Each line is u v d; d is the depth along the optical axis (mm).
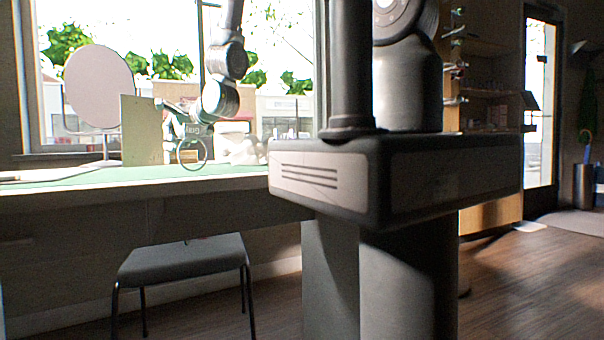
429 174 310
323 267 1052
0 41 1403
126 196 502
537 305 1621
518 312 1562
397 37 439
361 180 289
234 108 742
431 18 465
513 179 424
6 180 512
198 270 1056
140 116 867
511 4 3128
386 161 274
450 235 428
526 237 2704
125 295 1671
